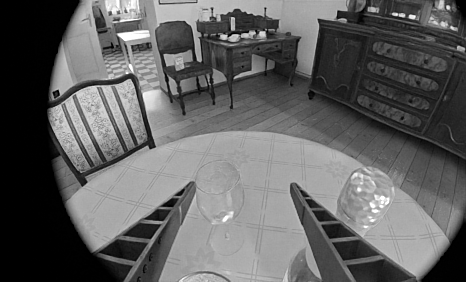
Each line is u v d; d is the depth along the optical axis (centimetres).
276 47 251.5
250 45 213.8
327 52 224.9
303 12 296.5
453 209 125.7
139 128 92.9
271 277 33.9
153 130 193.7
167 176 53.0
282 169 57.8
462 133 149.4
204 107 238.8
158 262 7.9
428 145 194.9
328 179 55.4
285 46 259.7
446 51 137.2
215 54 221.4
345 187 15.3
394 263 6.8
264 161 60.2
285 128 209.4
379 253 7.5
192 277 28.1
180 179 52.5
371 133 209.5
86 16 232.1
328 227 10.0
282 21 331.7
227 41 215.8
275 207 47.1
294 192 14.2
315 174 56.8
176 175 53.5
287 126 212.8
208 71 217.0
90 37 249.7
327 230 10.0
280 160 61.0
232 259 36.3
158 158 58.4
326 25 213.3
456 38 146.0
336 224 10.0
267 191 51.0
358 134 206.8
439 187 145.5
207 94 270.0
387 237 40.7
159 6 196.7
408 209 46.4
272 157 61.9
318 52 234.0
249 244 39.2
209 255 36.6
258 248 38.6
